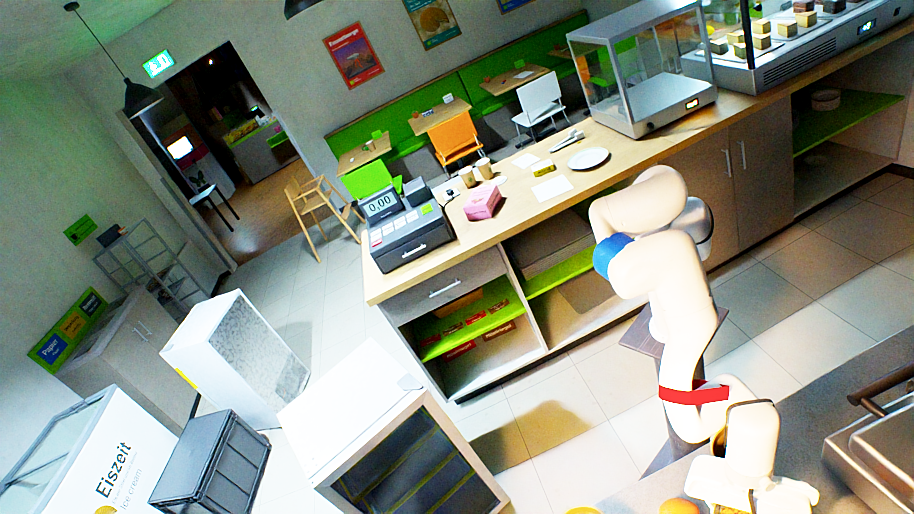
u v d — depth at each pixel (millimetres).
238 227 7446
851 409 794
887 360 831
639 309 2427
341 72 4889
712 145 1948
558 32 5079
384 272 2048
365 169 3924
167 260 4772
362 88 5041
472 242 1961
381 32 4789
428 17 4785
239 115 11569
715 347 2049
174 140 8965
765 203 2177
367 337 3363
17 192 3184
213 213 9346
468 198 2136
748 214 2186
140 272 4237
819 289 1999
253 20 4455
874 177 2356
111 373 2908
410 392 1502
